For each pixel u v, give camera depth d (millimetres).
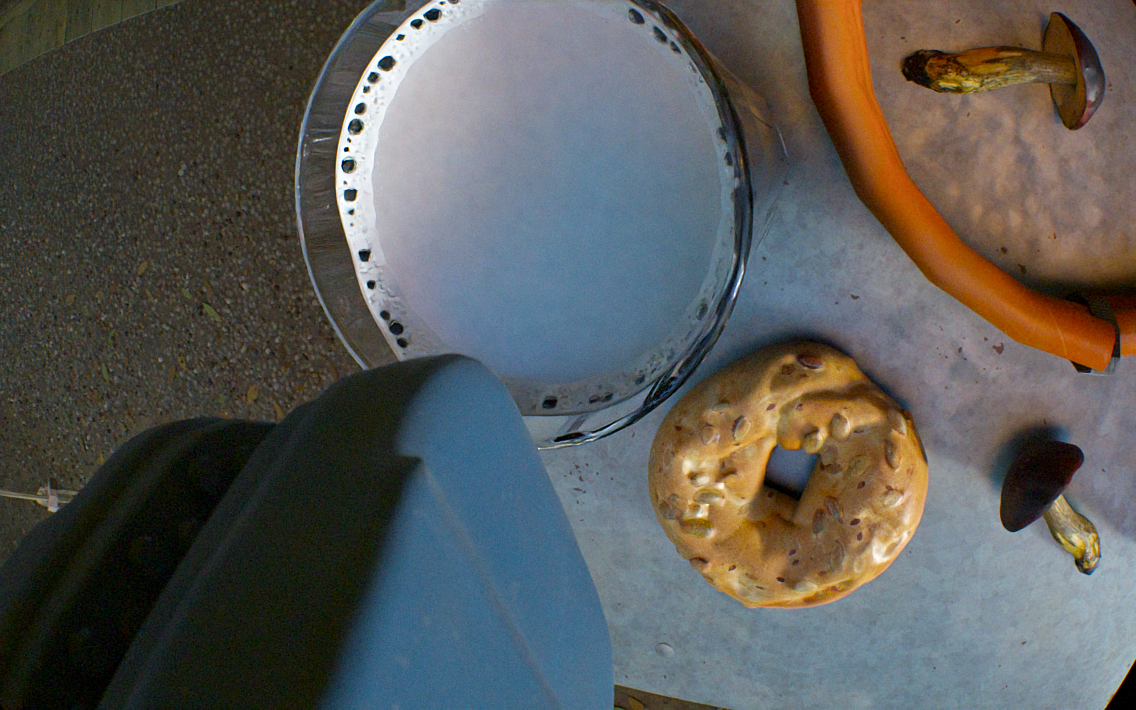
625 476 285
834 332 242
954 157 212
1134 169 184
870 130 176
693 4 232
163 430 50
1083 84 164
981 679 245
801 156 232
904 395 237
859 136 177
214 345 1454
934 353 230
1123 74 177
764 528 245
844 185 229
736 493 245
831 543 230
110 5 1382
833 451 229
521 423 57
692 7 233
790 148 233
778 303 247
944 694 253
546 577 53
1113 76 179
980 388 226
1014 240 210
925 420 236
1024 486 200
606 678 60
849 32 175
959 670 249
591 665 57
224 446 51
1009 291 169
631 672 308
